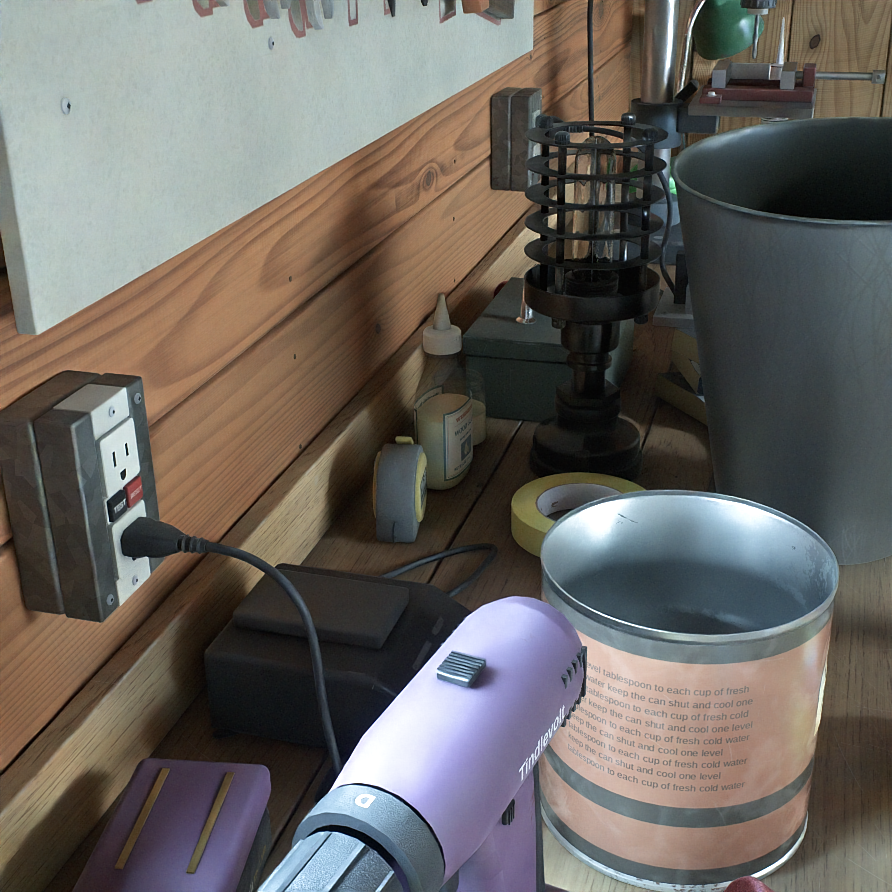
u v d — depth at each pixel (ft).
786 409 2.982
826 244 2.695
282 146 2.791
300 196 3.198
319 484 3.337
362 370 3.790
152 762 2.253
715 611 2.513
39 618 2.250
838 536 3.157
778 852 2.225
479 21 4.243
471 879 1.632
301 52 2.839
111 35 2.083
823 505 3.108
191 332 2.701
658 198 3.345
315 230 3.318
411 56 3.590
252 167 2.654
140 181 2.220
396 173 3.910
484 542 3.361
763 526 2.379
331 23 2.992
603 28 7.189
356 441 3.588
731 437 3.161
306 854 1.306
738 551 2.436
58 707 2.340
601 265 3.342
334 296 3.501
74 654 2.376
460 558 3.285
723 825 2.134
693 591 2.515
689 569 2.497
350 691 2.463
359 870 1.294
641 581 2.513
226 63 2.491
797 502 3.129
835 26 7.858
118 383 2.164
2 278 2.054
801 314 2.815
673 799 2.113
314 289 3.353
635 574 2.504
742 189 3.223
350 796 1.368
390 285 3.964
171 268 2.587
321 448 3.379
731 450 3.188
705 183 3.142
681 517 2.453
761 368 2.953
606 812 2.182
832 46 7.909
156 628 2.581
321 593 2.660
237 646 2.552
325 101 3.005
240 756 2.561
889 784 2.445
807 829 2.335
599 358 3.568
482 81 4.777
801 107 5.316
